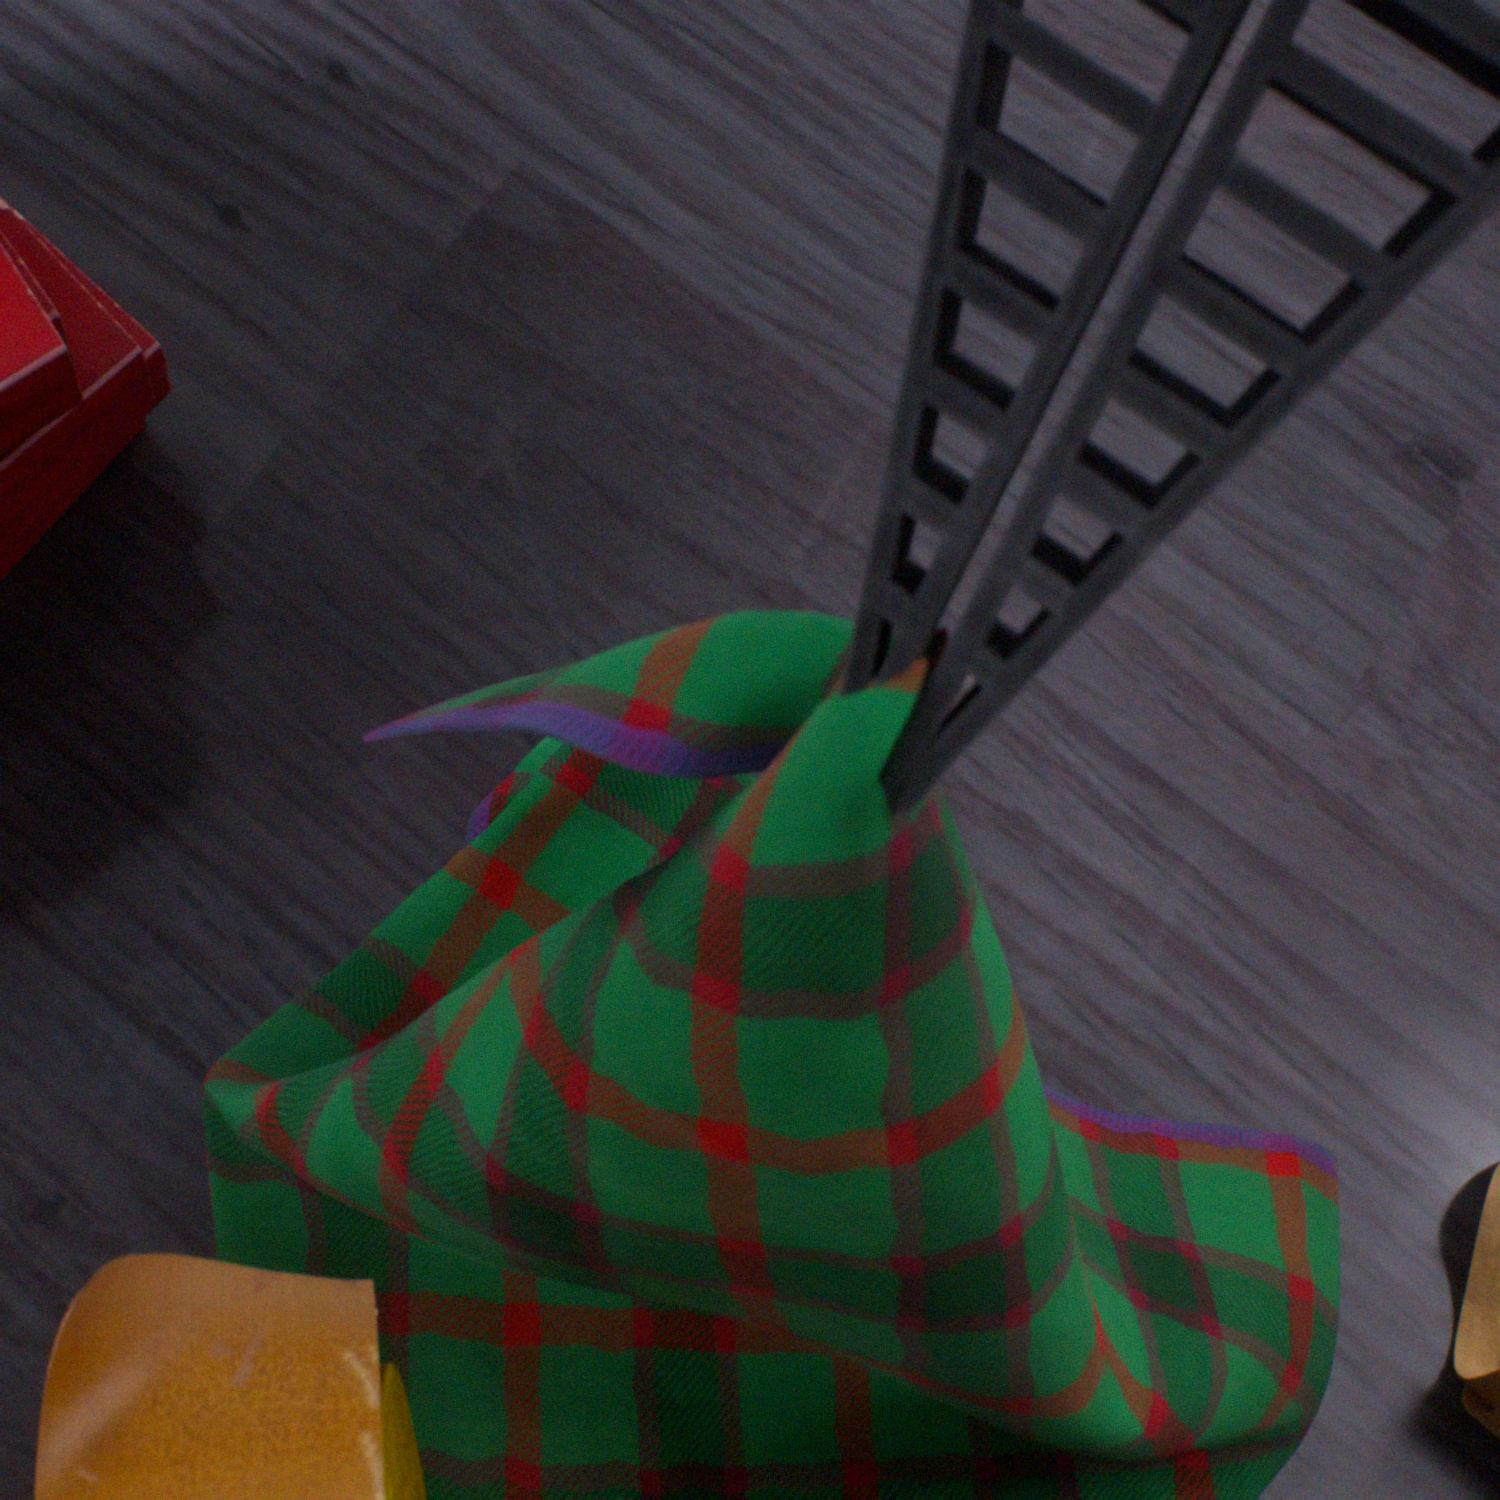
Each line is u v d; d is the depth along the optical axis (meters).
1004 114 0.481
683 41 0.482
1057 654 0.426
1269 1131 0.389
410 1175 0.296
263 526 0.424
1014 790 0.413
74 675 0.407
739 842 0.217
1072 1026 0.394
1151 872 0.408
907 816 0.210
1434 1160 0.389
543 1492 0.352
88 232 0.449
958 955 0.231
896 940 0.218
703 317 0.452
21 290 0.345
